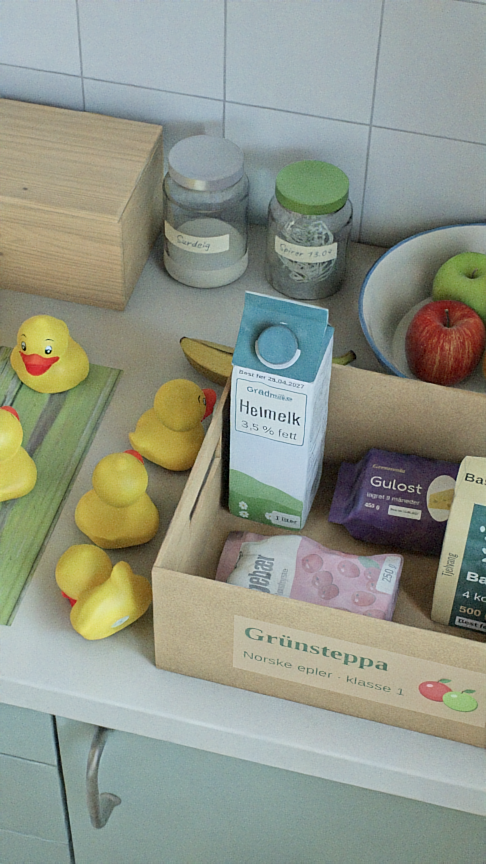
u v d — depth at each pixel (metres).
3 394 1.387
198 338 1.448
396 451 1.293
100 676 1.177
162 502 1.303
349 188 1.505
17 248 1.443
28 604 1.223
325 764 1.146
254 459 1.224
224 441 1.245
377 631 1.067
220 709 1.159
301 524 1.272
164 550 1.101
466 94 1.391
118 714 1.170
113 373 1.410
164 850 1.404
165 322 1.462
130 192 1.406
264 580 1.200
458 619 1.202
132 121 1.480
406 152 1.456
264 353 1.134
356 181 1.496
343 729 1.149
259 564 1.210
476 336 1.363
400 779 1.135
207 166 1.415
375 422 1.274
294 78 1.426
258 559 1.215
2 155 1.436
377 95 1.416
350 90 1.420
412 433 1.272
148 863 1.432
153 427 1.323
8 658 1.186
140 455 1.268
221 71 1.441
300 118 1.458
